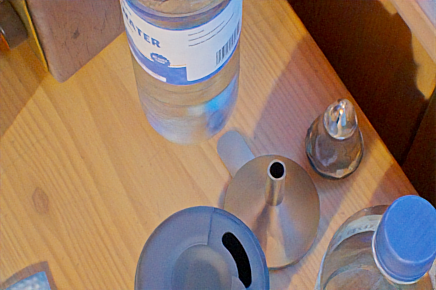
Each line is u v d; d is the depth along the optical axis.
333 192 0.756
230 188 0.748
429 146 0.870
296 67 0.789
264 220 0.719
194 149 0.769
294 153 0.766
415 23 0.647
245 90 0.783
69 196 0.759
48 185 0.762
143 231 0.749
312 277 0.736
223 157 0.763
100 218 0.753
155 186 0.760
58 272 0.741
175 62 0.640
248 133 0.772
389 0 0.798
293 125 0.773
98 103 0.782
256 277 0.602
